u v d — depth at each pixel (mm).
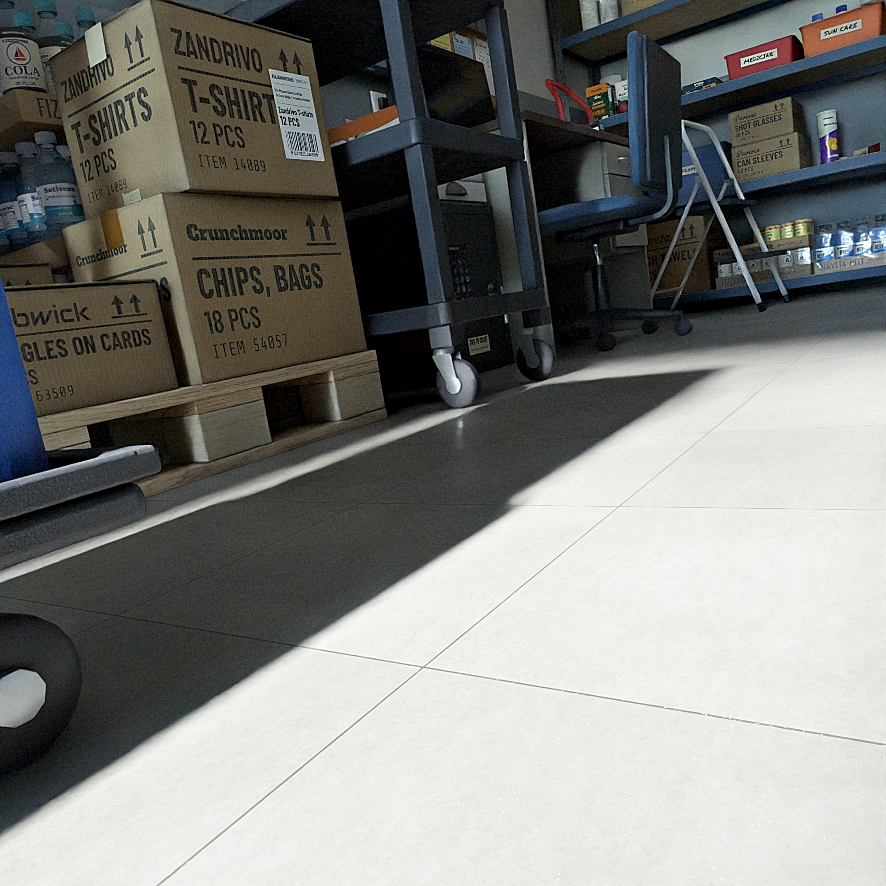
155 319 1150
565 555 565
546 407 1340
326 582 592
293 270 1363
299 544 714
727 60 3323
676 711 339
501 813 290
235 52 1240
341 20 1600
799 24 3548
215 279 1217
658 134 2258
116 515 374
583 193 2811
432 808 300
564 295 3027
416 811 299
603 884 247
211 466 1190
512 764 320
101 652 523
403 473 966
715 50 3768
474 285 2248
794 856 246
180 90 1150
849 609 408
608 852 261
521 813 288
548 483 791
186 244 1172
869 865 238
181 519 908
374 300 2185
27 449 361
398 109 1399
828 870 238
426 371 2142
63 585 706
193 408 1174
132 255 1210
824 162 3337
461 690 389
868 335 1625
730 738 313
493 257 2347
